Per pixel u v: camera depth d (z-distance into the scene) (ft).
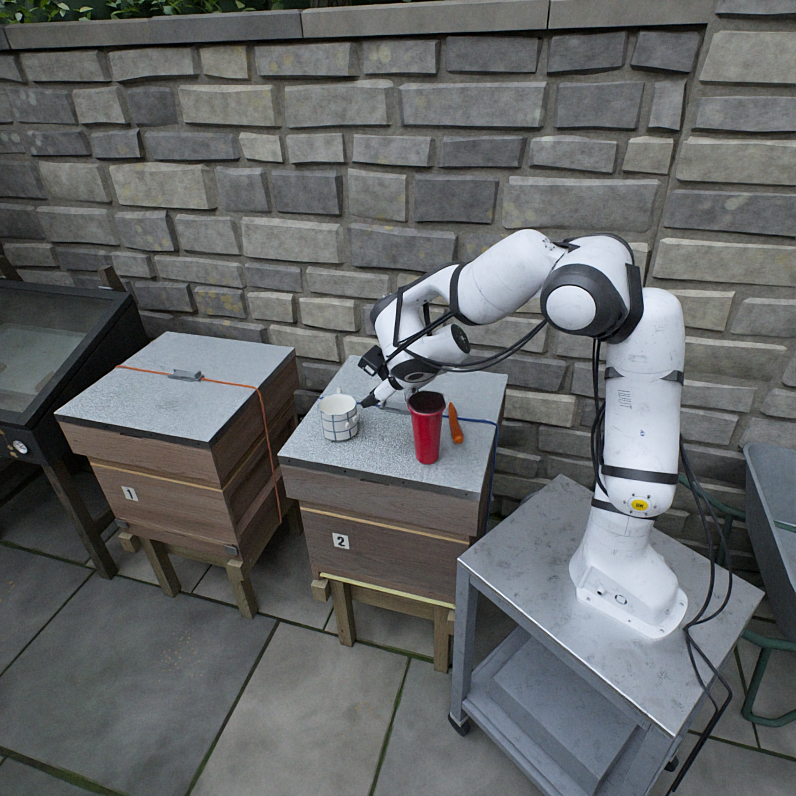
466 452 4.266
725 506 5.703
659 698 2.952
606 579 3.331
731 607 3.397
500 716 4.569
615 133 4.555
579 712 4.272
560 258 2.678
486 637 5.916
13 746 5.136
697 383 5.443
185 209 6.191
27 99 5.944
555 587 3.554
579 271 2.377
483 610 6.191
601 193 4.801
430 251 5.517
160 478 5.091
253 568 6.774
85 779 4.898
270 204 5.830
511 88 4.546
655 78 4.272
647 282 5.064
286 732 5.167
